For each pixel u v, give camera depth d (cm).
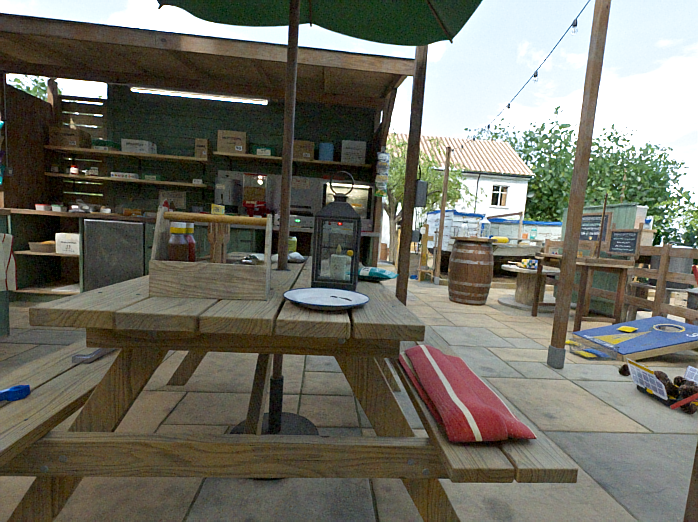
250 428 84.9
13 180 323.2
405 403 182.2
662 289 333.9
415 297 487.5
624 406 195.5
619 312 344.7
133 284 85.5
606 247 403.6
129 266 328.5
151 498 109.9
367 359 82.4
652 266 373.6
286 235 129.4
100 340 73.5
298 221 347.0
